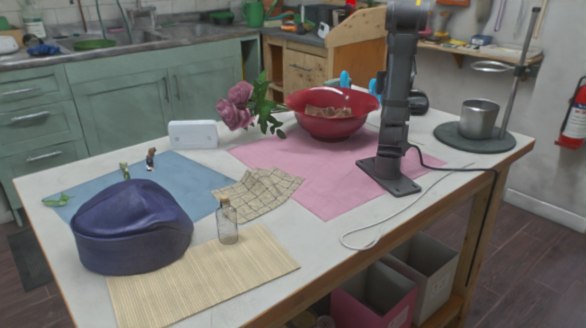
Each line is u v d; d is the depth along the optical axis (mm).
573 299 1787
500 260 2010
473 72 2392
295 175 1011
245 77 3149
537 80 2141
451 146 1142
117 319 614
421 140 1192
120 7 2713
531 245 2110
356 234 798
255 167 1051
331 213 863
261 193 901
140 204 671
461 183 970
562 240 2145
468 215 2352
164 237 697
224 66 2774
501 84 2289
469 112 1138
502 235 2185
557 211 2260
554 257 2028
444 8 2408
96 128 2379
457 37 2401
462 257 1420
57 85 2167
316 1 3182
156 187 733
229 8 3341
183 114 2705
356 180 986
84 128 2328
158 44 2421
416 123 1310
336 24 2797
